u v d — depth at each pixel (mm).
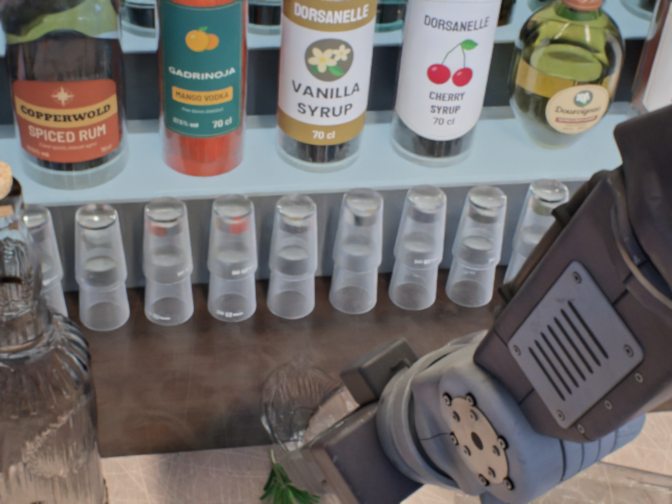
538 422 457
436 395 530
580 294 391
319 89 920
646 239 337
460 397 490
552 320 414
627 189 346
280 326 989
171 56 892
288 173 990
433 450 546
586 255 381
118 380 932
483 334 632
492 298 1032
